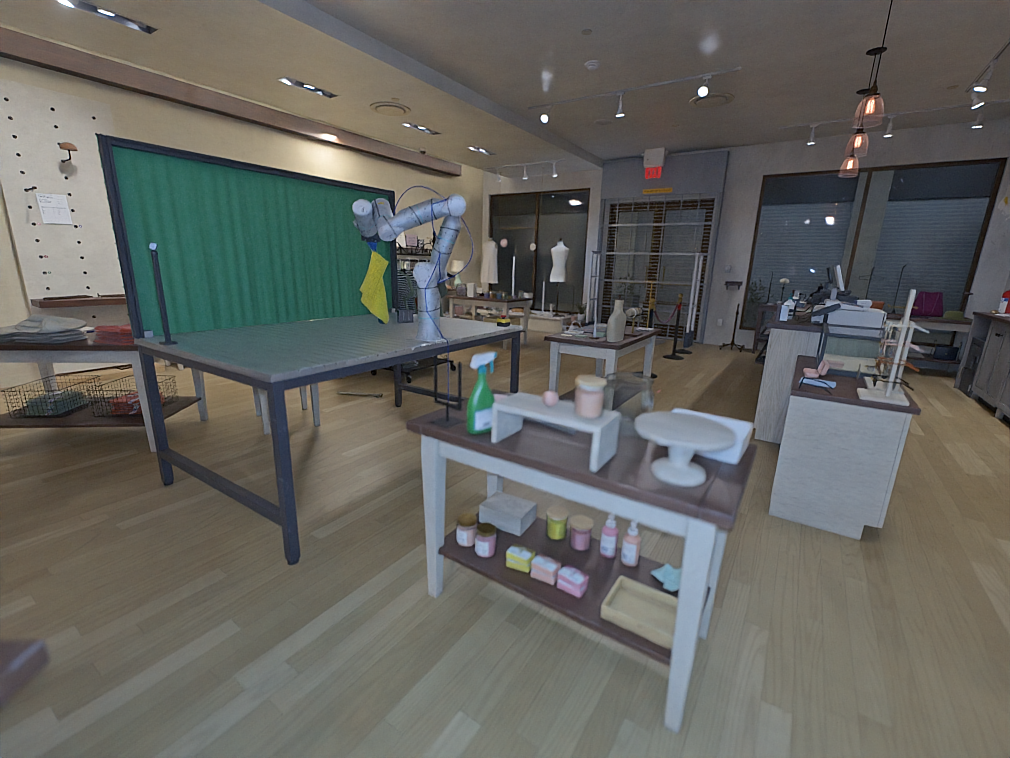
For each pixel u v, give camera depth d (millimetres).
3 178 4108
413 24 3730
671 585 1535
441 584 1806
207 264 2658
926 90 4797
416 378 5117
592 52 4138
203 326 2692
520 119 5988
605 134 6716
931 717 1361
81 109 4457
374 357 2146
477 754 1226
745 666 1519
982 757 1252
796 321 3473
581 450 1402
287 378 1786
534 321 8874
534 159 7781
